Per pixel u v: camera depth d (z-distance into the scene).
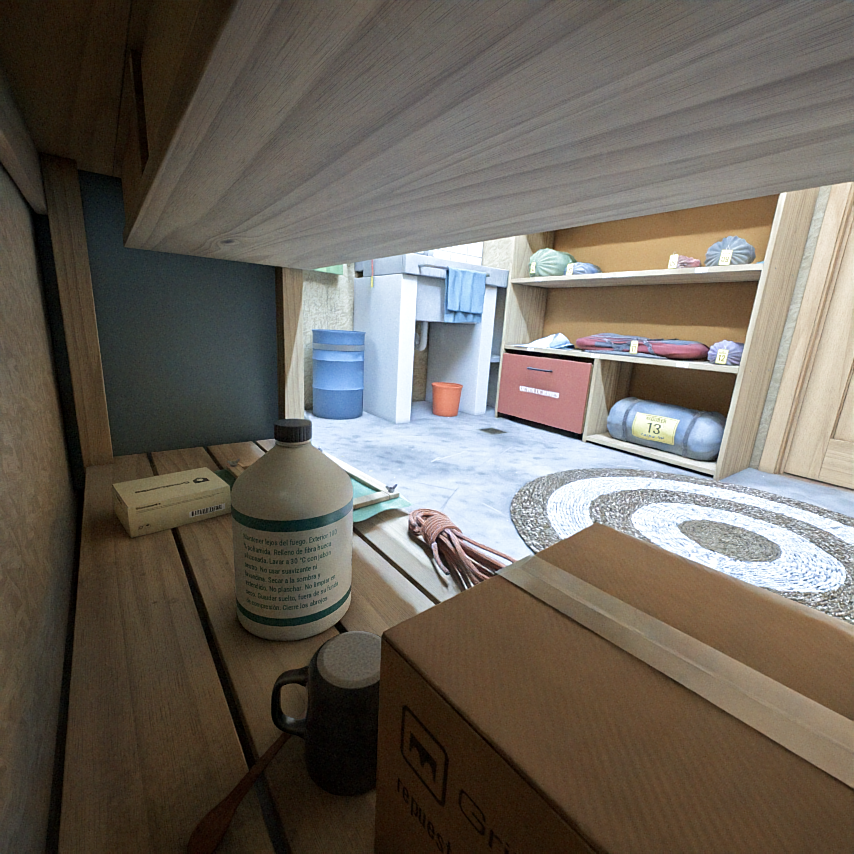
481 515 1.284
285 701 0.439
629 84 0.229
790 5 0.170
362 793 0.358
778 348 1.799
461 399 2.801
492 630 0.272
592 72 0.221
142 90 0.519
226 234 0.746
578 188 0.400
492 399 3.053
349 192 0.455
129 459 1.105
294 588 0.499
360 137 0.316
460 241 0.686
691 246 2.029
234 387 1.291
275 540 0.481
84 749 0.380
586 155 0.325
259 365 1.320
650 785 0.183
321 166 0.382
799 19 0.177
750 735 0.210
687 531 1.233
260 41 0.211
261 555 0.488
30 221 0.909
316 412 2.417
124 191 0.903
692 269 1.729
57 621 0.664
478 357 2.636
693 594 0.322
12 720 0.386
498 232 0.605
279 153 0.357
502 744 0.198
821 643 0.277
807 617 0.303
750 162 0.320
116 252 1.055
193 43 0.250
